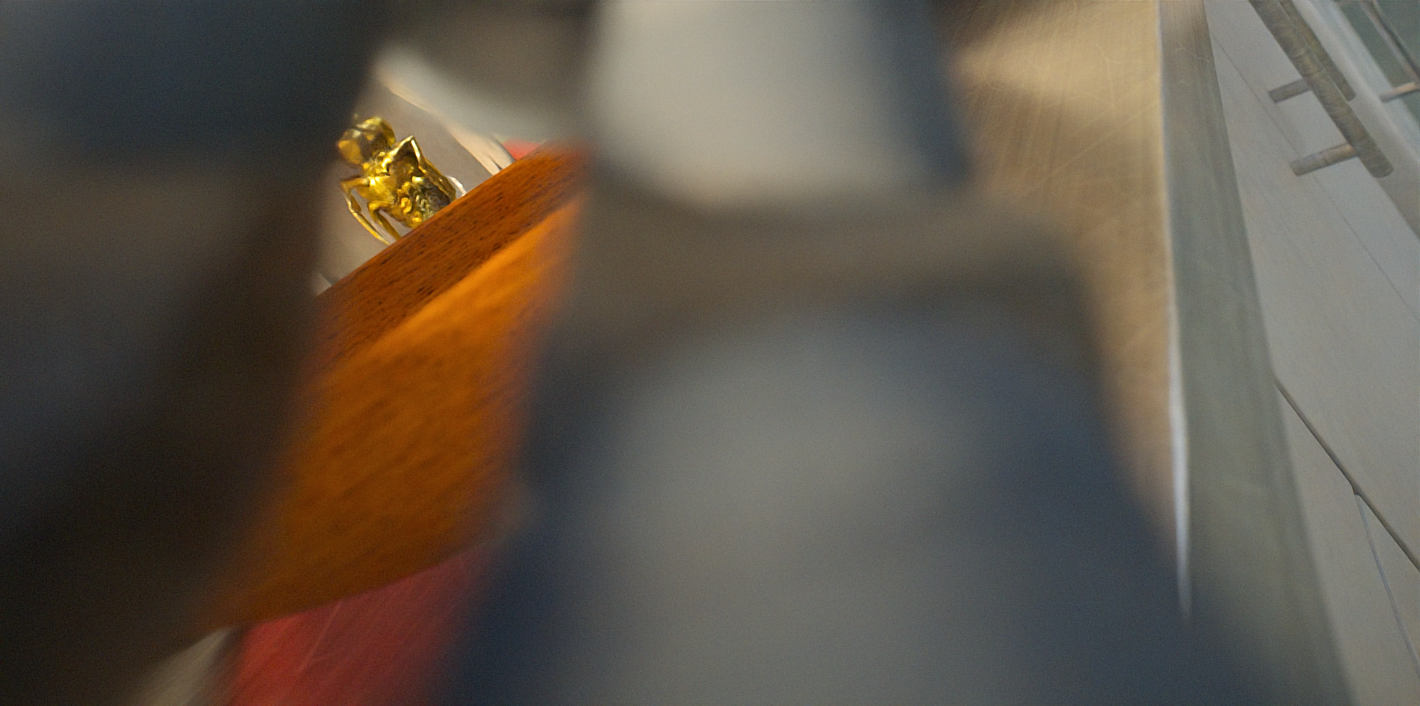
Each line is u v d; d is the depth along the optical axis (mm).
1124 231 144
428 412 124
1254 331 144
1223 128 210
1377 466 317
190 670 214
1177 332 118
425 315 124
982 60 271
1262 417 126
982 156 204
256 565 126
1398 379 428
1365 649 221
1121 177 160
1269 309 315
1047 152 187
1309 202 496
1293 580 105
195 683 207
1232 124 440
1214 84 230
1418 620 262
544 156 234
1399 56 850
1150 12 226
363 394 121
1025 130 204
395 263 221
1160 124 170
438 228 228
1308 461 262
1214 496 100
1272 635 94
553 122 51
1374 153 491
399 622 172
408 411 123
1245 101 506
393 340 122
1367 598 240
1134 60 204
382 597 185
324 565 130
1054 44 246
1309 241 437
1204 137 189
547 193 234
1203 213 157
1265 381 135
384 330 213
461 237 229
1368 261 550
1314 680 96
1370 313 463
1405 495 325
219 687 198
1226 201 175
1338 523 254
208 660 213
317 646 185
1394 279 596
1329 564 232
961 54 290
